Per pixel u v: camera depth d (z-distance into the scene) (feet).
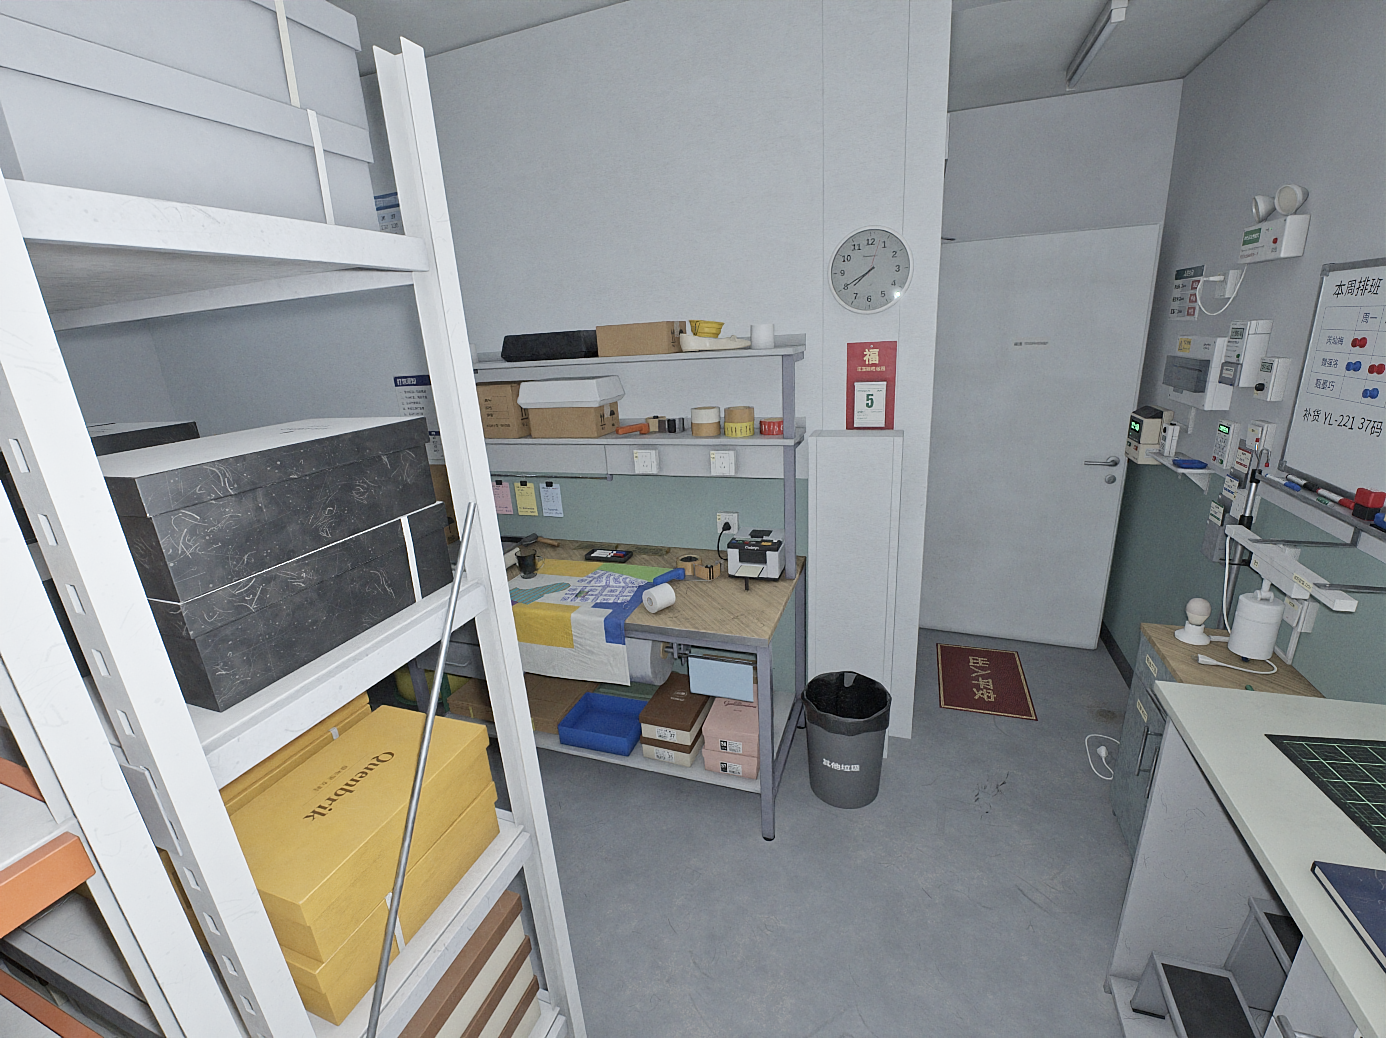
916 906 5.840
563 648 6.786
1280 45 5.686
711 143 6.778
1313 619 4.928
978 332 9.311
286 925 2.071
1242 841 4.184
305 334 9.710
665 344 6.852
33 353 1.167
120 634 1.331
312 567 1.965
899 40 5.894
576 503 8.899
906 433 7.026
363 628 2.183
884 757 7.886
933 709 8.812
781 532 7.463
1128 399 8.775
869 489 6.884
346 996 2.175
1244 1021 3.898
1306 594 4.156
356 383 9.652
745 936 5.661
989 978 5.134
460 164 7.889
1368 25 4.495
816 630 7.659
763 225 6.861
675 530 8.469
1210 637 5.658
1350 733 3.492
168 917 1.440
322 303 9.394
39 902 1.235
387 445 2.227
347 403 9.850
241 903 1.611
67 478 1.230
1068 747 7.842
